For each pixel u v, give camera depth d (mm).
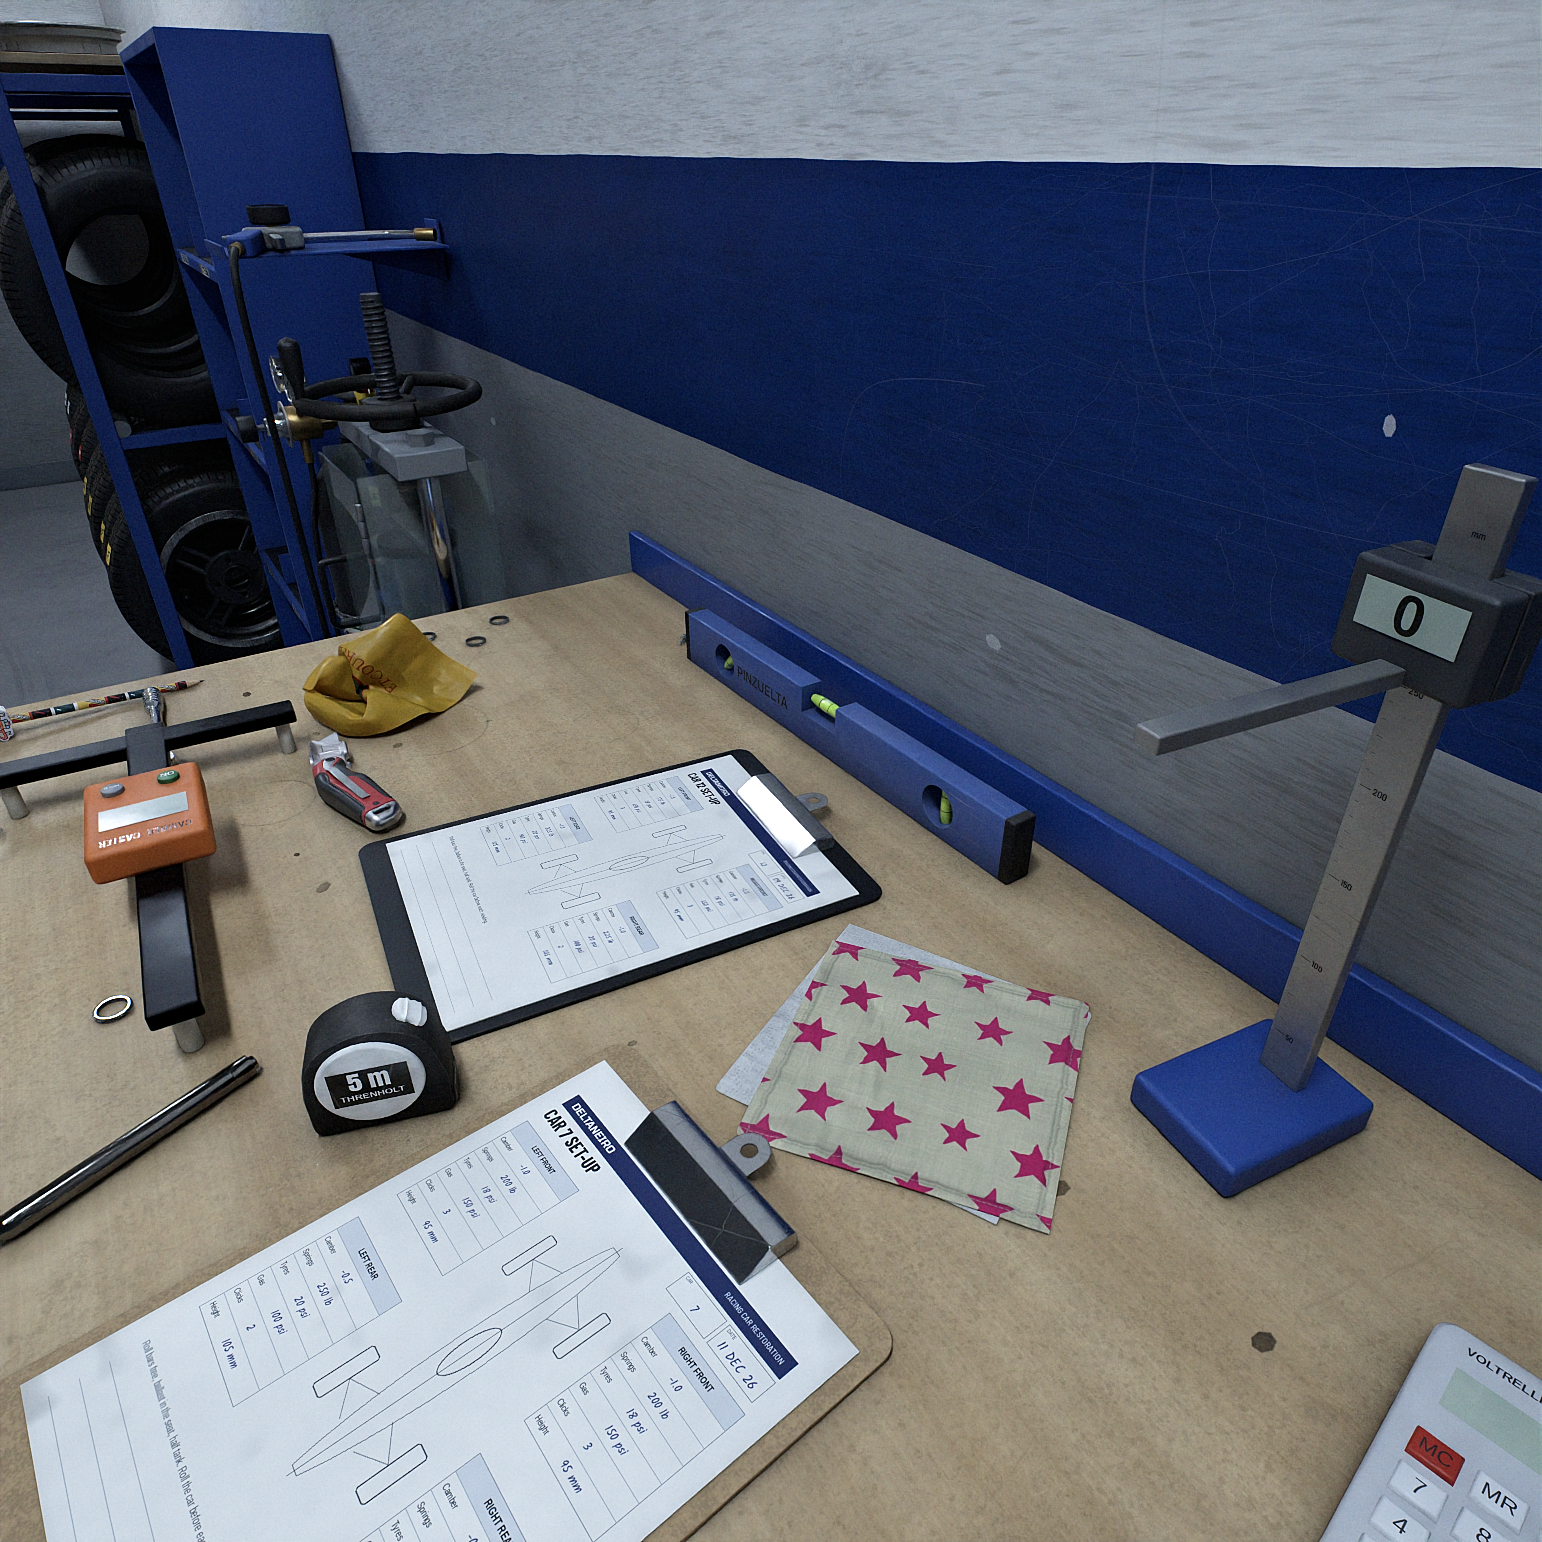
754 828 769
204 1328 446
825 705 854
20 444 4645
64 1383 426
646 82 931
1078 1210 498
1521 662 388
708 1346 438
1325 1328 448
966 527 745
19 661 3132
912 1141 530
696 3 835
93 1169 508
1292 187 487
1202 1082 538
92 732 908
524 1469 398
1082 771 717
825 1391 423
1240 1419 416
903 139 687
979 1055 580
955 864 737
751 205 851
